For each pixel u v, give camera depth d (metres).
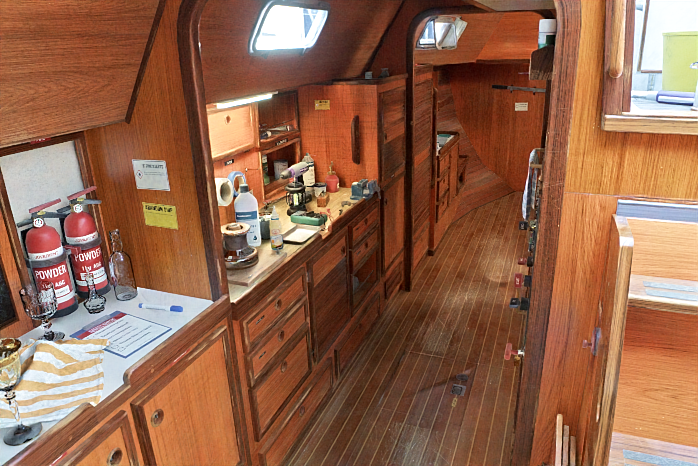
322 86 2.639
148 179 1.433
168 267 1.521
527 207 1.725
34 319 1.349
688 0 1.733
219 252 1.431
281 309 1.791
